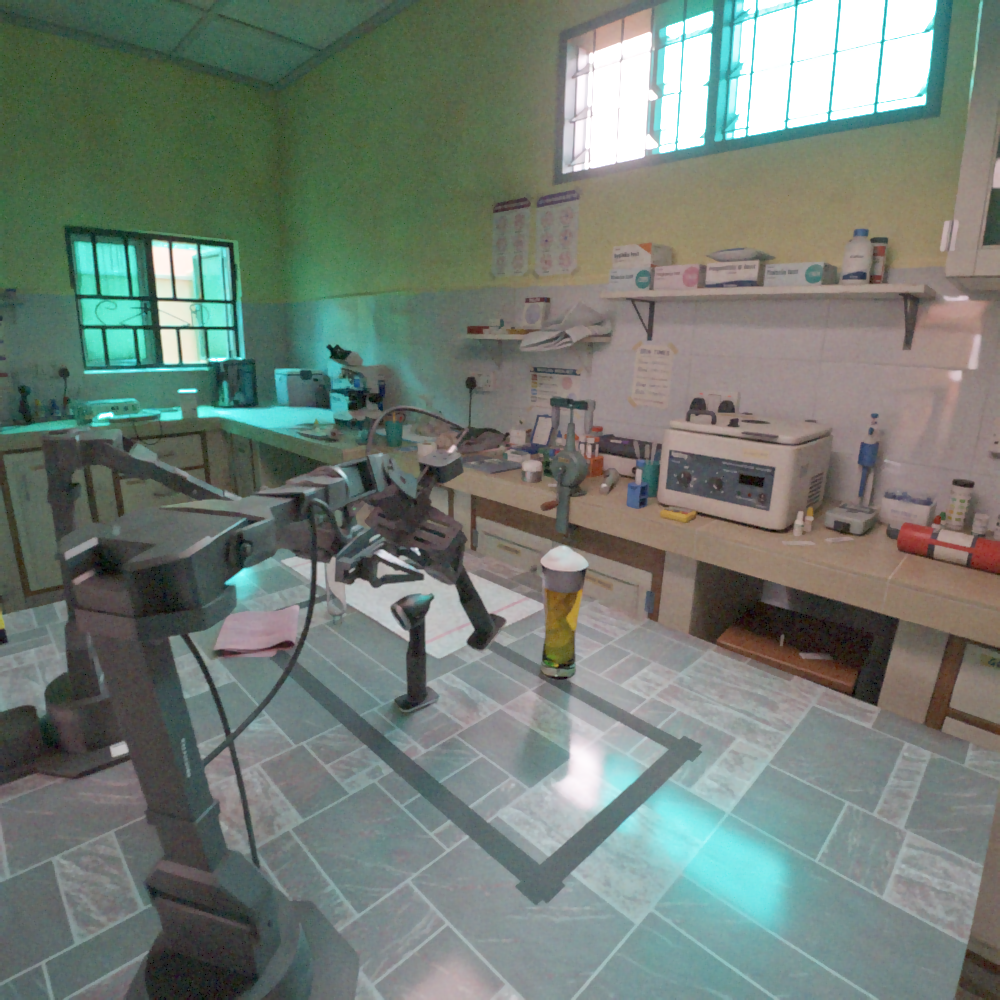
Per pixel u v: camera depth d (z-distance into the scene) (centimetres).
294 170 343.7
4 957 49.2
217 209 336.9
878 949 53.0
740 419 153.5
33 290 280.8
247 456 298.7
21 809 66.6
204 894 40.4
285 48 295.8
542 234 221.1
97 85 280.7
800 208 156.9
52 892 56.3
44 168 273.4
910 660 110.2
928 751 81.5
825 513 148.9
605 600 162.7
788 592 177.7
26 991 46.5
